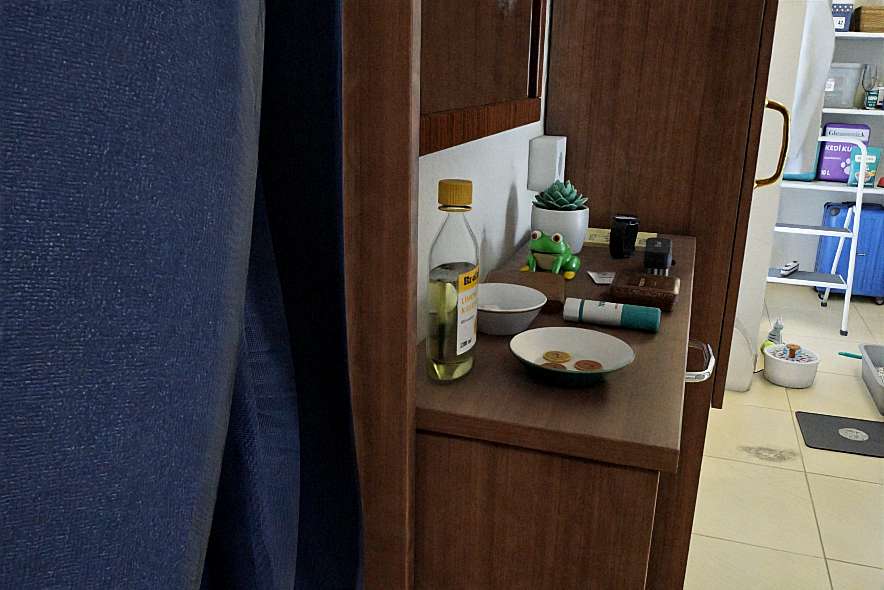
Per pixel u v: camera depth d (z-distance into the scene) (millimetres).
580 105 1227
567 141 1249
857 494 2166
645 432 561
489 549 619
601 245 1136
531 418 580
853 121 3978
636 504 565
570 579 602
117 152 129
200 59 137
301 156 228
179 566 148
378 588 632
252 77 148
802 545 1929
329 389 264
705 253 1227
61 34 120
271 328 247
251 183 153
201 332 147
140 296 136
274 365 251
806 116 3083
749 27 1116
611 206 1255
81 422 131
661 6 1147
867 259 3888
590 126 1231
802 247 4234
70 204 125
